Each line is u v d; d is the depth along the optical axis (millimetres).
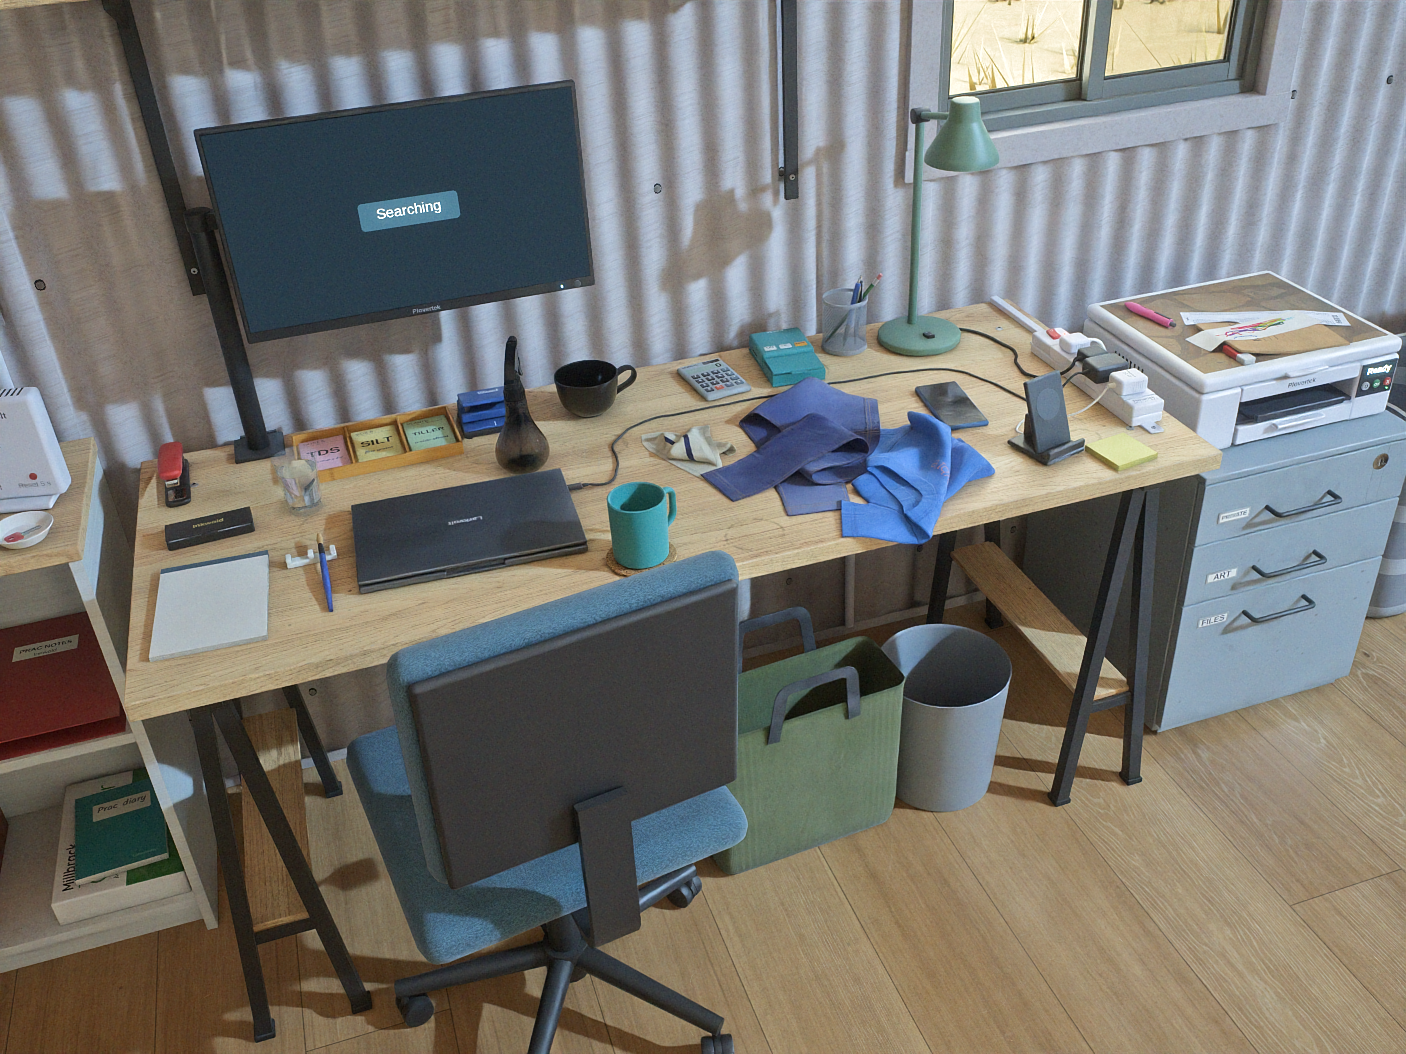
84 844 2246
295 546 1902
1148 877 2248
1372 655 2712
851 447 2047
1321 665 2556
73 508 1909
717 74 2146
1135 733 2365
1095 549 2583
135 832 2264
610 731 1493
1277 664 2511
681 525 1897
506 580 1801
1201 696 2487
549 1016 1943
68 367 2073
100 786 2385
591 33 2060
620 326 2336
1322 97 2568
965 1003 2054
